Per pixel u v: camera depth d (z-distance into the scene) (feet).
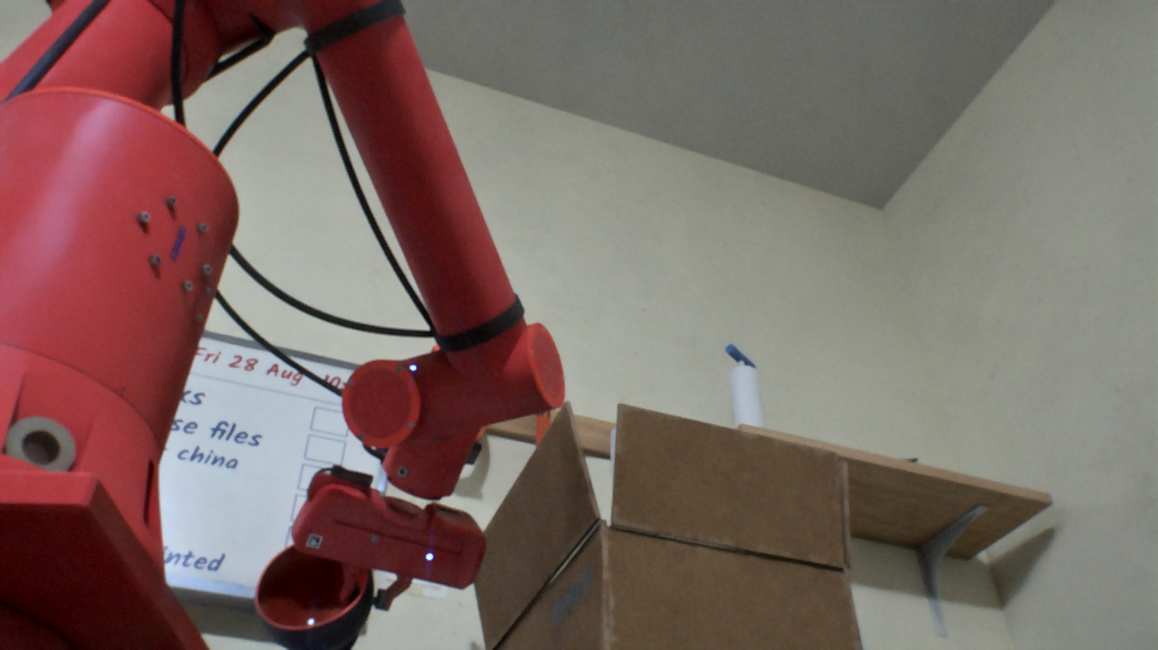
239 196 5.925
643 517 3.326
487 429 5.483
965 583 6.137
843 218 8.229
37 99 1.350
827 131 7.864
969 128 7.594
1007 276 6.786
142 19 2.190
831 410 6.682
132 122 1.356
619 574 3.184
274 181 6.107
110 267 1.214
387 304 5.824
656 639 3.085
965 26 7.124
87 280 1.182
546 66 7.387
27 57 1.951
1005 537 6.233
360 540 3.196
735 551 3.416
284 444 4.949
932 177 7.912
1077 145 6.435
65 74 1.944
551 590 3.638
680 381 6.323
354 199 6.265
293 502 4.771
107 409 1.125
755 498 3.521
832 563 3.516
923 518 5.843
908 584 5.958
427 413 2.785
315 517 3.117
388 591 3.347
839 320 7.338
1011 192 6.951
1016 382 6.462
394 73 2.431
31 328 1.107
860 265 7.890
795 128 7.841
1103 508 5.567
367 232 6.128
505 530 4.070
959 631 5.875
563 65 7.380
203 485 4.657
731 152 8.031
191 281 1.341
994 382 6.663
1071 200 6.371
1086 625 5.492
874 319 7.507
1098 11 6.540
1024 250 6.684
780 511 3.534
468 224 2.592
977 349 6.906
